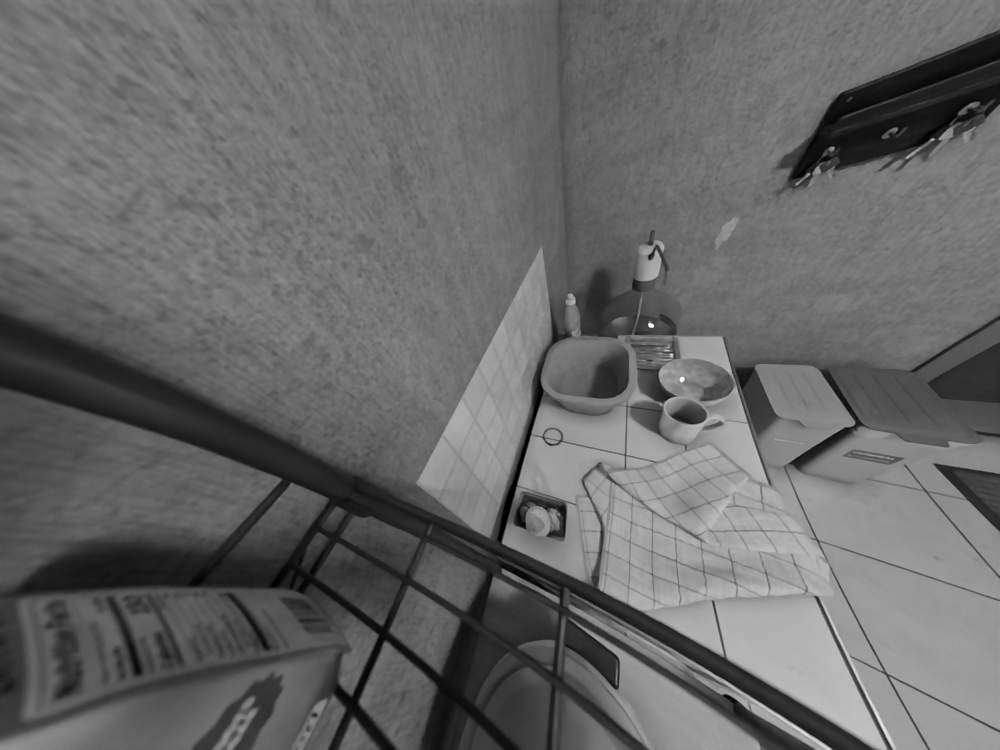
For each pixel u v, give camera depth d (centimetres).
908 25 64.0
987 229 79.9
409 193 29.9
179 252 15.6
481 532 54.7
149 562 16.0
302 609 15.6
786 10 65.1
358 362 25.5
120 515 15.0
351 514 23.4
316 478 19.1
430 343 35.0
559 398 68.5
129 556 15.4
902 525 106.4
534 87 62.2
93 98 13.9
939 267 86.4
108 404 11.9
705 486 55.9
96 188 13.8
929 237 82.5
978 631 92.1
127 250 14.4
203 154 16.4
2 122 12.6
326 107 22.0
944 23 63.5
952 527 104.8
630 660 45.0
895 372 102.3
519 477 68.9
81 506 14.1
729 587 46.3
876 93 68.3
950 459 116.1
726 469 58.0
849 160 74.9
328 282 22.4
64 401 11.5
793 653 42.8
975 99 67.2
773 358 118.7
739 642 44.0
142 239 14.7
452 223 37.5
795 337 109.7
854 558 102.9
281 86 19.5
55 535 13.8
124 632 10.2
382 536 30.2
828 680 41.2
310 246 21.1
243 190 17.7
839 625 94.8
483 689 36.2
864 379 102.7
